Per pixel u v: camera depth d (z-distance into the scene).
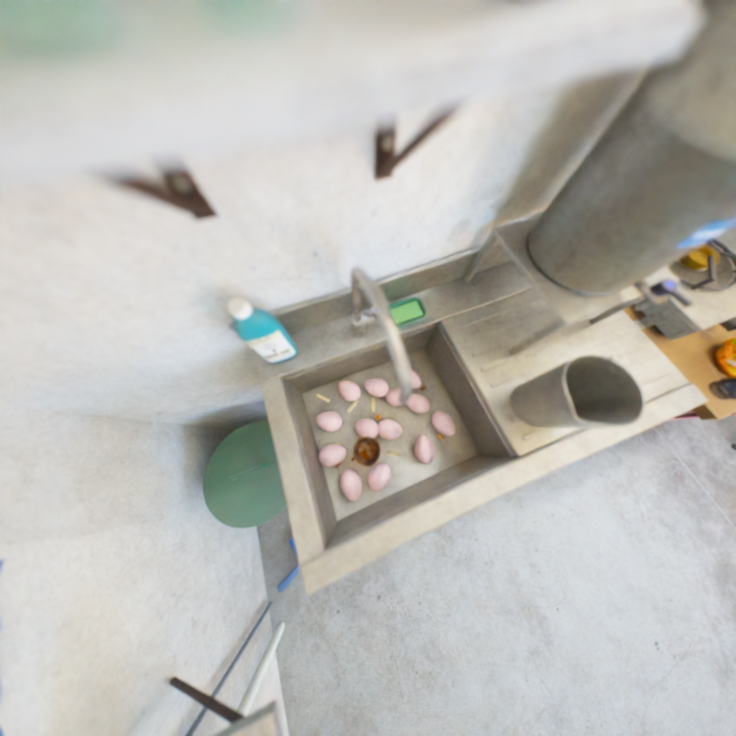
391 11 0.136
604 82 0.372
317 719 0.976
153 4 0.131
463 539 1.189
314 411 0.744
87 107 0.098
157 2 0.132
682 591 1.149
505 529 1.209
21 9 0.128
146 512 0.696
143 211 0.295
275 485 0.822
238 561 0.989
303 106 0.116
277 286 0.475
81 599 0.512
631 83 0.391
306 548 0.457
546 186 0.520
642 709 1.008
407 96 0.128
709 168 0.283
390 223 0.442
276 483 0.824
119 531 0.618
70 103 0.099
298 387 0.700
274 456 0.852
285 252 0.413
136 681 0.554
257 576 1.076
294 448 0.519
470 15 0.137
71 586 0.504
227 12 0.131
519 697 1.012
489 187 0.460
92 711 0.470
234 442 0.875
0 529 0.441
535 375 0.598
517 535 1.202
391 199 0.400
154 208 0.296
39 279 0.323
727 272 0.659
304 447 0.565
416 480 0.681
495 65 0.132
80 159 0.107
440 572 1.141
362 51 0.121
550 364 0.606
